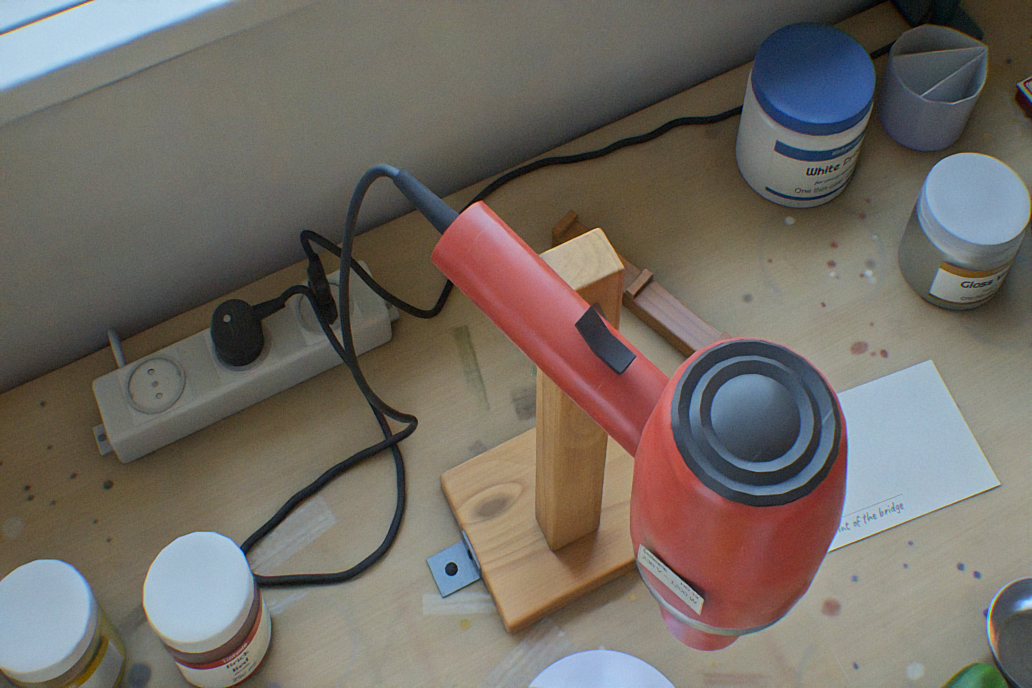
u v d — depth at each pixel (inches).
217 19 31.05
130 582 35.75
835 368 38.85
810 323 39.65
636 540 22.79
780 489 19.79
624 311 39.97
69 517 36.75
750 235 41.34
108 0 30.93
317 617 35.17
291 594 35.51
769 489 19.80
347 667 34.46
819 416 20.43
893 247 41.03
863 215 41.66
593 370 22.82
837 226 41.47
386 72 37.73
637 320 39.80
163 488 37.17
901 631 34.74
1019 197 38.08
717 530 20.19
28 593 31.93
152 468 37.49
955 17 45.54
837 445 20.21
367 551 36.11
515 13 38.55
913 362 38.91
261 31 34.34
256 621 32.78
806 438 20.16
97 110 33.62
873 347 39.20
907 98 41.53
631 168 42.77
